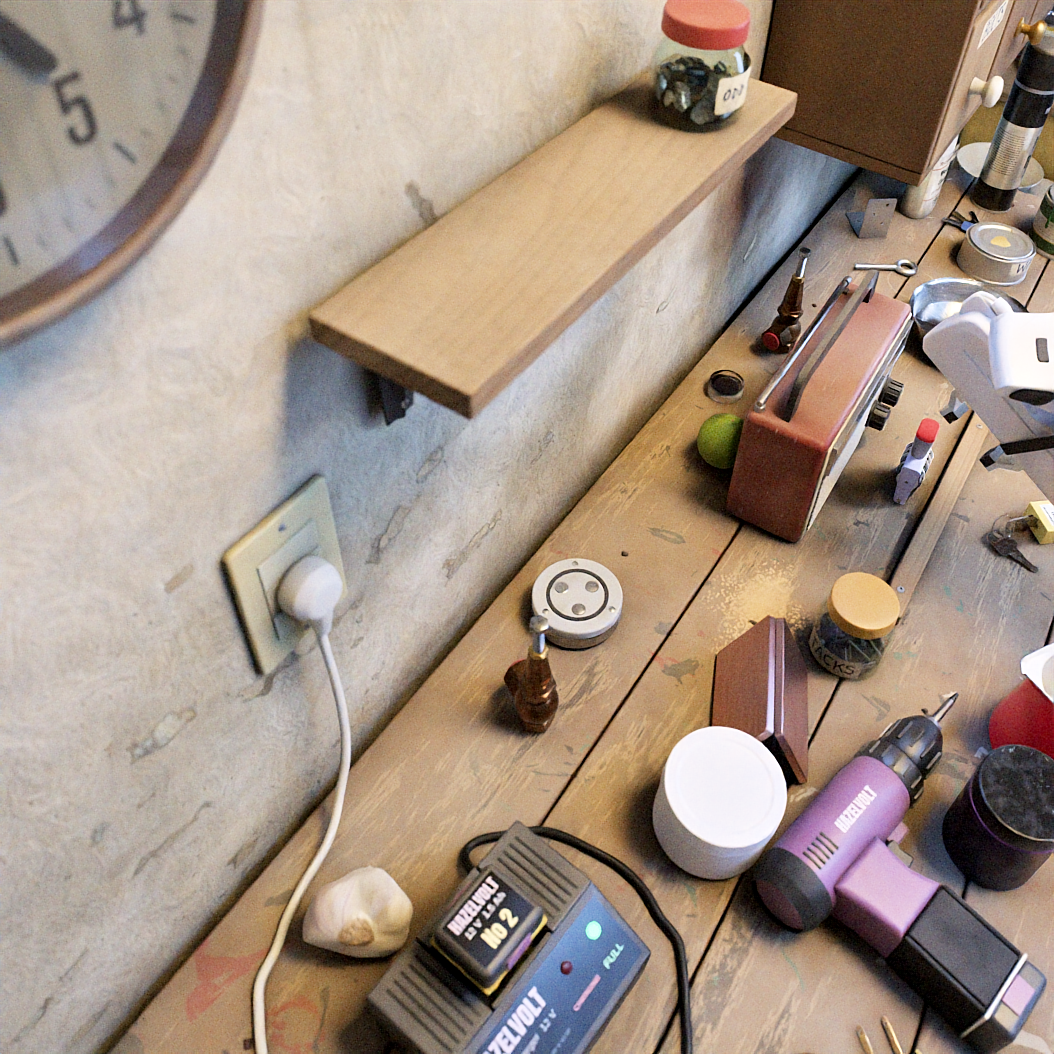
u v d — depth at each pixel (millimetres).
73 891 547
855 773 744
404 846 730
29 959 537
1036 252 1365
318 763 744
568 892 650
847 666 840
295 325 514
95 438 429
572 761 787
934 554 968
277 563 574
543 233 565
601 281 545
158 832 595
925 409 1117
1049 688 854
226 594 557
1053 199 1326
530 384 796
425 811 750
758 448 901
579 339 846
